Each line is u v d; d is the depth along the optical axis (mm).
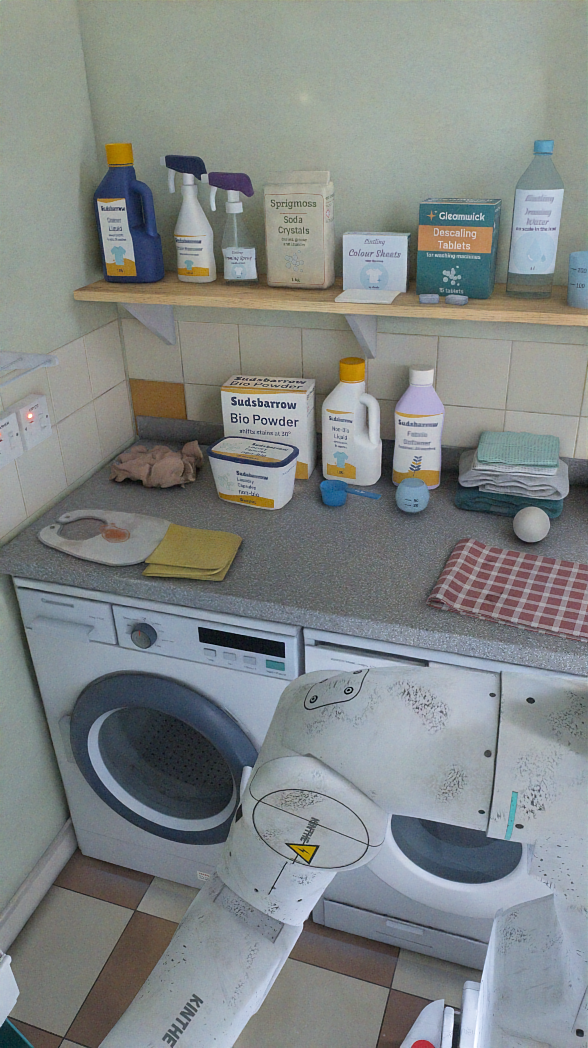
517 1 1341
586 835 441
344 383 1649
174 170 1578
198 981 595
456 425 1739
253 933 651
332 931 1776
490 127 1445
